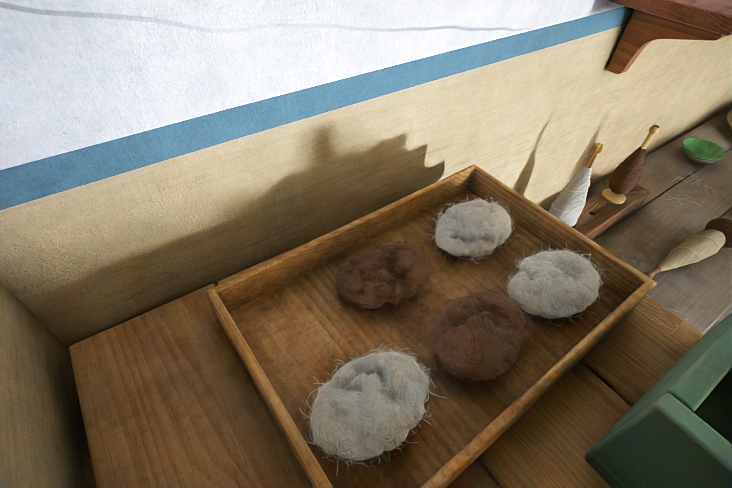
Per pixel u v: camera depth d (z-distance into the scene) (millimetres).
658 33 709
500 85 644
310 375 388
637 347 432
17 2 274
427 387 357
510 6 548
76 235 396
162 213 436
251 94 411
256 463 341
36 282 402
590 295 425
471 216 489
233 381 391
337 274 452
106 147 363
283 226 554
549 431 368
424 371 395
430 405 372
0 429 277
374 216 493
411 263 437
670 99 1138
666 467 281
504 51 598
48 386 377
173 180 420
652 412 272
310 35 409
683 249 933
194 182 435
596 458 338
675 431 263
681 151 1314
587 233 950
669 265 921
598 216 995
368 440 315
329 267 485
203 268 517
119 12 309
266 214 523
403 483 326
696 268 951
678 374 306
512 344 379
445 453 343
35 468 295
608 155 1126
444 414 366
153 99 361
